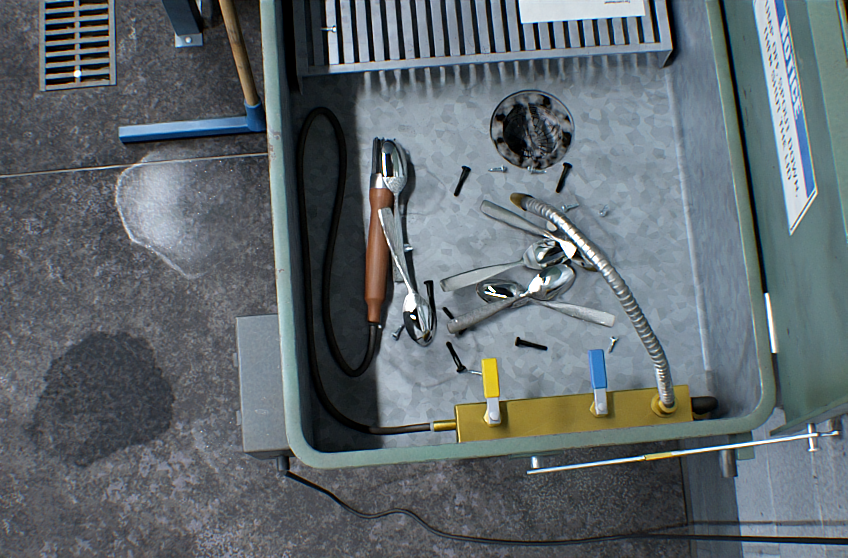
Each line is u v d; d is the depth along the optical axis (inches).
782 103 44.50
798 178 43.12
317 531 88.25
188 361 90.56
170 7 90.27
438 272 62.89
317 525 88.34
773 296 52.80
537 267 62.58
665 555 88.25
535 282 61.94
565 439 53.37
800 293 45.67
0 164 93.37
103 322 91.05
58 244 92.18
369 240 62.17
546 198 63.76
